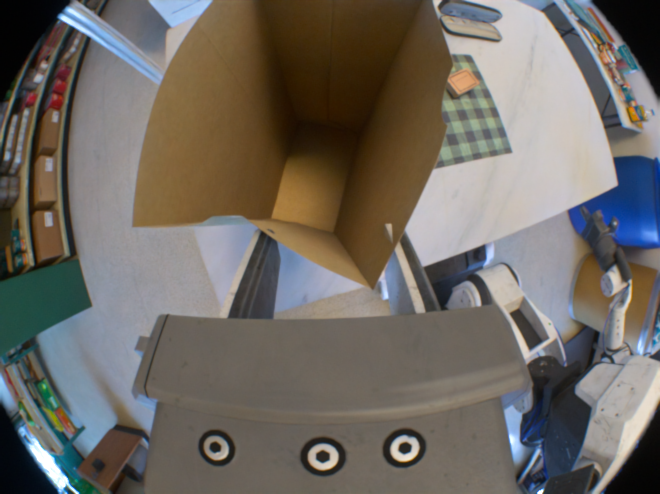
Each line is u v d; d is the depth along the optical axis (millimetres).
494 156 430
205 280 1229
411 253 95
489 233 452
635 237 621
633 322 613
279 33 165
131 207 1156
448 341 51
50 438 687
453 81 382
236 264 446
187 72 99
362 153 296
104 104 1032
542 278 1296
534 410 400
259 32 145
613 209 765
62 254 1003
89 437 1481
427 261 456
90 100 1008
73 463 1217
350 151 422
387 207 132
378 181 177
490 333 51
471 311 56
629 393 120
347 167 426
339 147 421
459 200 442
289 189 430
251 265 93
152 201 107
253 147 247
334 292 458
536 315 525
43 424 711
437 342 51
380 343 52
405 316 57
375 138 229
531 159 432
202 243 438
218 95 142
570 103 407
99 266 1194
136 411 1364
